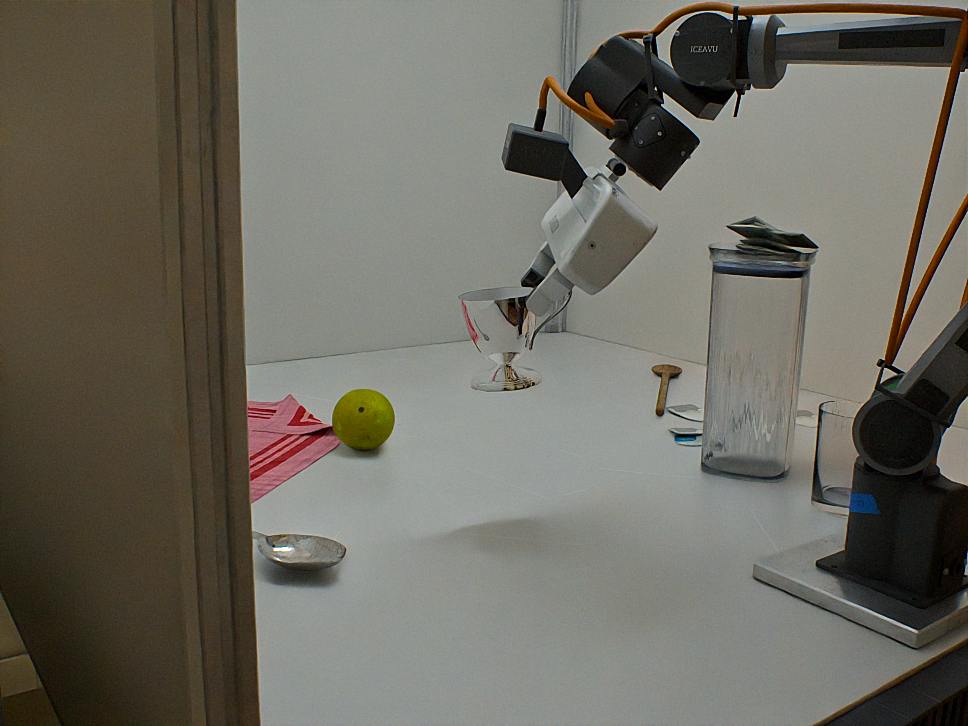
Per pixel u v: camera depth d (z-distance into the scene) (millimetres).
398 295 1634
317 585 736
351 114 1521
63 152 385
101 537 400
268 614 687
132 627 373
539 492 954
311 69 1467
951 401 663
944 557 684
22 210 473
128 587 371
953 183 1190
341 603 707
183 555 309
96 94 333
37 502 528
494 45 1655
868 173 1287
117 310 338
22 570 608
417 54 1570
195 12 280
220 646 322
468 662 628
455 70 1619
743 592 738
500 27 1655
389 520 872
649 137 754
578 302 1808
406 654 637
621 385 1414
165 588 326
